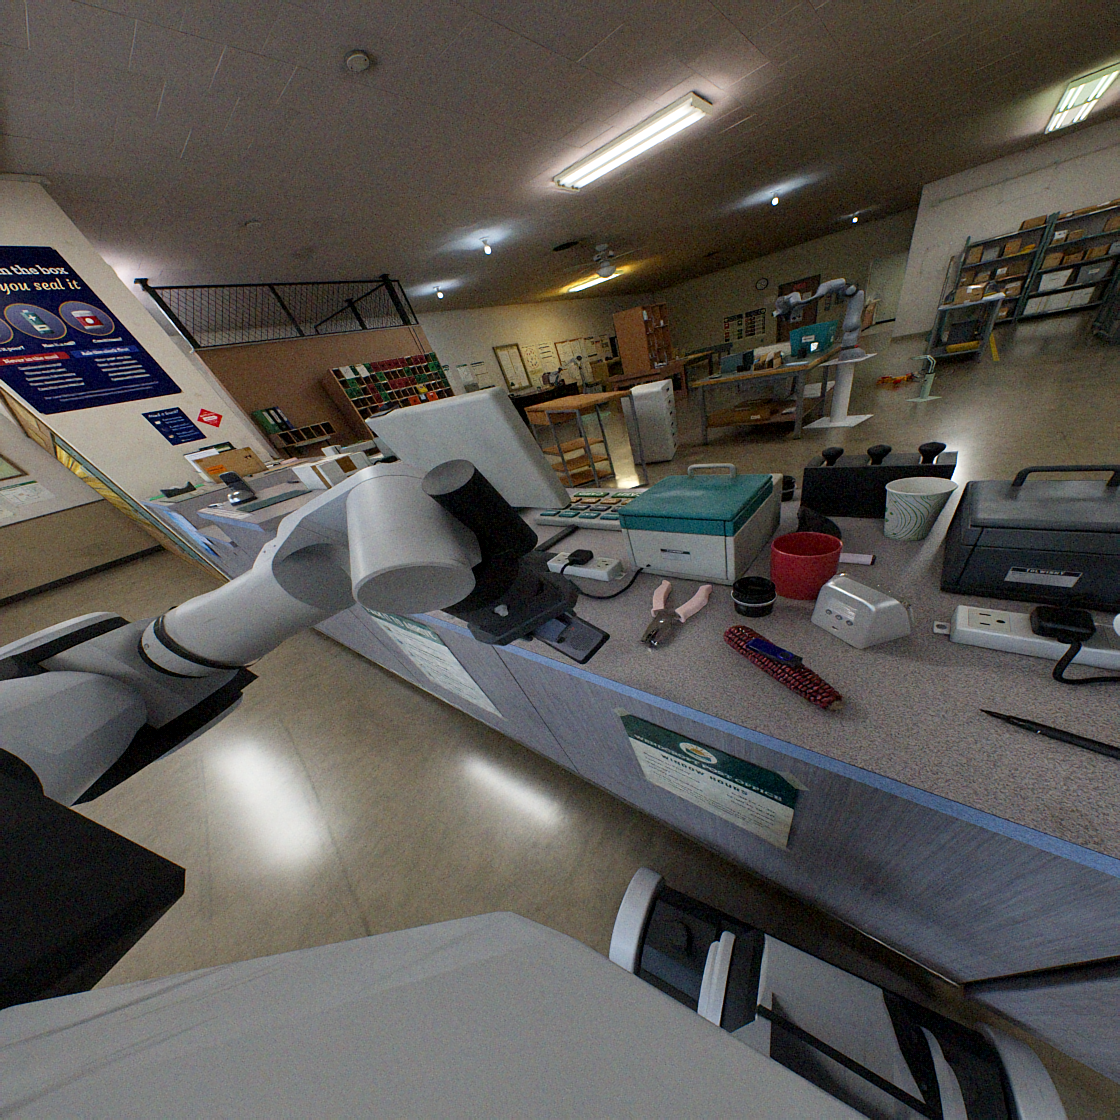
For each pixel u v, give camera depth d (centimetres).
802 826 53.7
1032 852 32.6
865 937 71.7
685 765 60.9
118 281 233.2
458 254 482.0
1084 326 564.3
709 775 58.5
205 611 26.1
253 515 115.1
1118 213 633.7
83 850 9.9
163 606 347.3
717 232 693.4
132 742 24.1
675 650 52.2
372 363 465.5
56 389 225.3
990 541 44.1
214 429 279.3
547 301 984.4
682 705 44.4
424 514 23.2
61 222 214.4
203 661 26.7
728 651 50.0
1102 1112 57.5
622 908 76.8
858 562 59.9
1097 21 305.8
